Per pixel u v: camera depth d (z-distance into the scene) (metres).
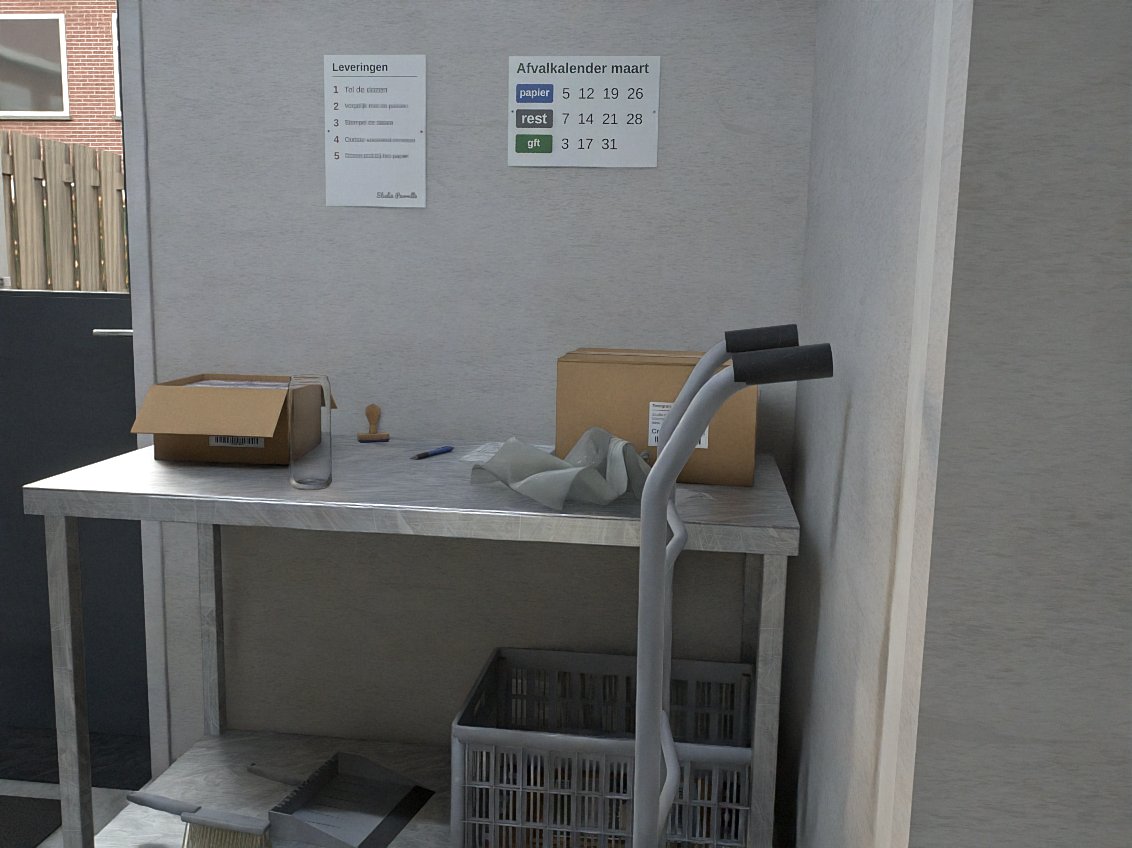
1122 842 0.850
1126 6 0.758
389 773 2.041
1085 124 0.773
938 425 0.826
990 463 0.819
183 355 2.203
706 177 2.013
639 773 1.017
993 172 0.786
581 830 1.712
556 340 2.098
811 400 1.771
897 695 0.944
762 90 1.977
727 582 2.128
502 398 2.130
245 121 2.111
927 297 0.886
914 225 0.954
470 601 2.204
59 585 1.672
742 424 1.722
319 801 1.965
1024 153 0.781
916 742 0.860
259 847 1.790
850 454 1.294
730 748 1.659
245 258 2.154
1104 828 0.851
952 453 0.821
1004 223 0.791
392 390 2.157
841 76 1.541
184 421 1.775
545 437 2.131
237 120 2.112
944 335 0.818
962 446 0.819
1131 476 0.807
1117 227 0.781
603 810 1.700
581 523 1.515
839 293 1.462
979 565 0.831
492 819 1.735
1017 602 0.832
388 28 2.047
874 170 1.198
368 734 2.280
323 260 2.134
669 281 2.052
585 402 1.759
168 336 2.200
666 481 0.969
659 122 2.009
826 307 1.610
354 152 2.087
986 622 0.838
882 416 1.080
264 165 2.119
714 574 2.129
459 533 1.541
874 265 1.170
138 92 2.115
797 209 2.001
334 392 2.173
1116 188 0.777
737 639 2.144
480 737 1.708
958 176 0.794
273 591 2.258
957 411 0.816
